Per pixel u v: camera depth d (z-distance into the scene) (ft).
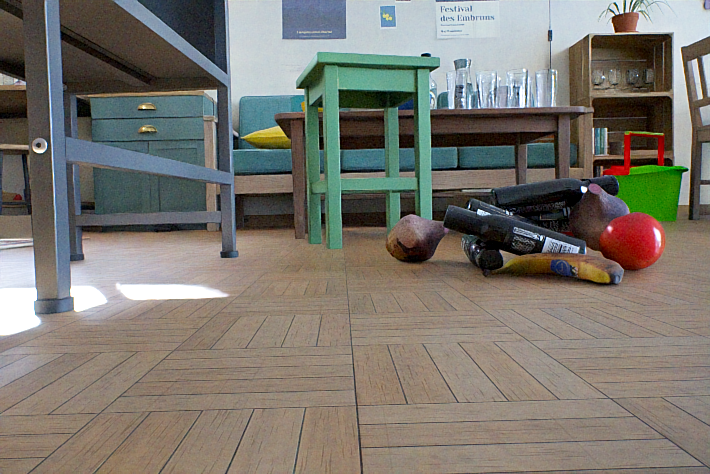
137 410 0.892
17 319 1.710
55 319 1.695
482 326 1.453
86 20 2.648
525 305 1.741
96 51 3.113
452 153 9.388
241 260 3.595
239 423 0.827
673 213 8.942
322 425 0.812
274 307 1.814
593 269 2.148
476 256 2.639
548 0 11.912
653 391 0.923
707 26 11.985
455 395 0.927
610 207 2.687
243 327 1.512
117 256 4.196
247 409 0.885
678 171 8.851
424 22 11.891
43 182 1.795
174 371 1.107
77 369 1.138
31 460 0.718
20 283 2.636
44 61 1.779
